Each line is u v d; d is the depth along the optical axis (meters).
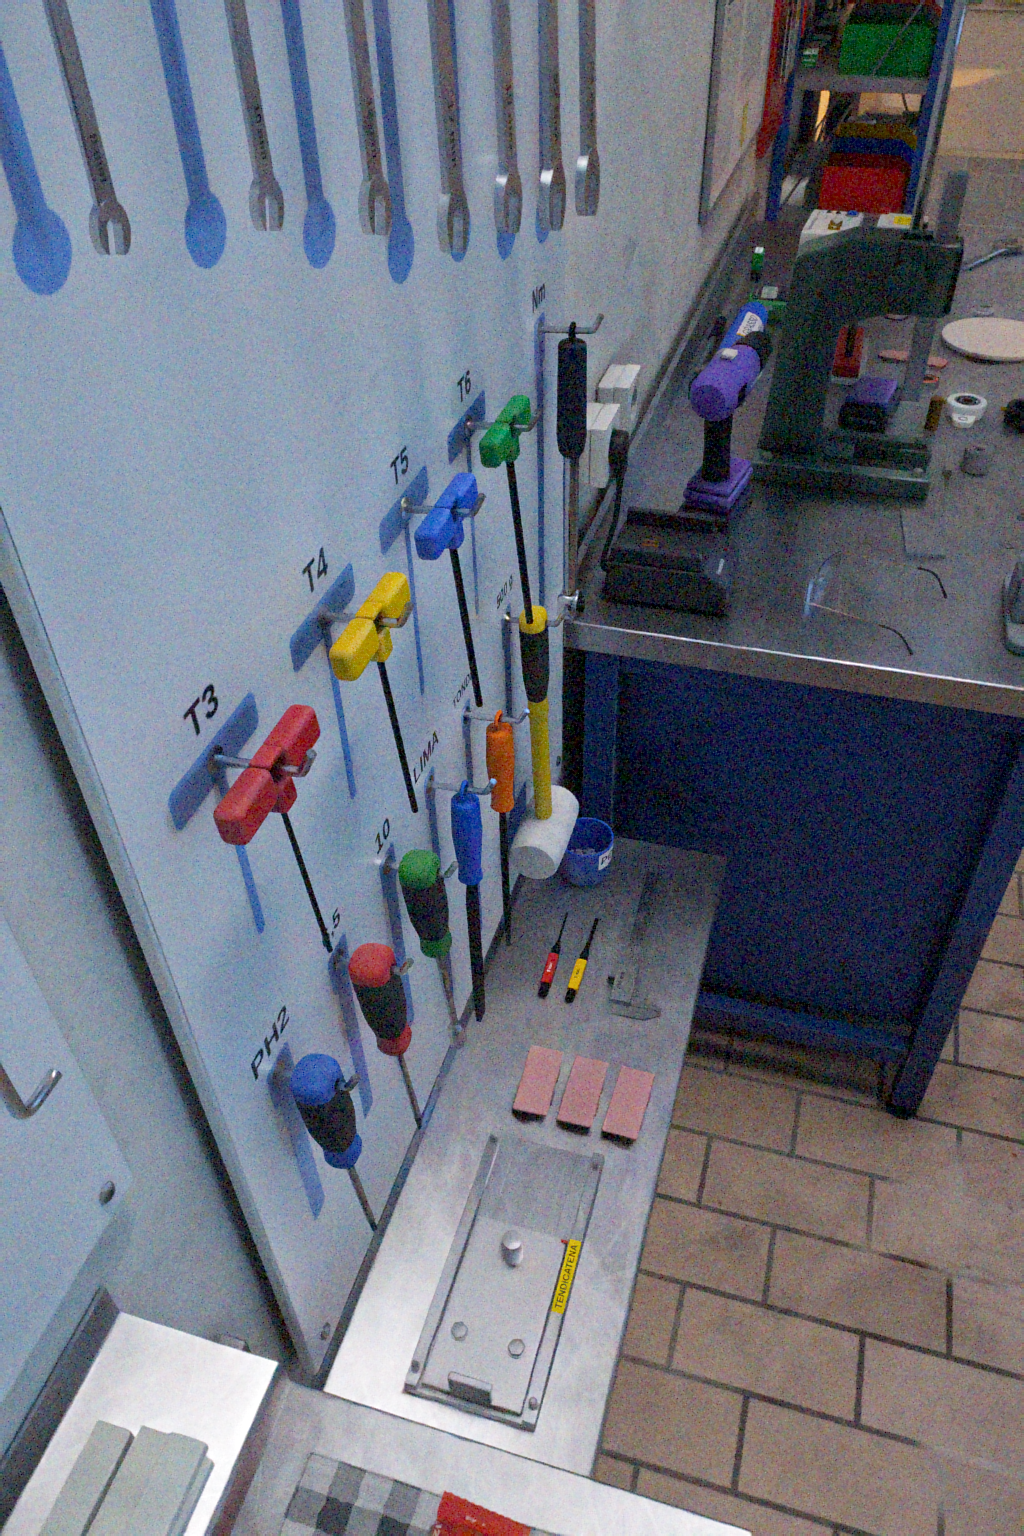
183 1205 0.671
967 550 1.466
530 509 1.080
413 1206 1.119
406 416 0.733
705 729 1.493
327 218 0.581
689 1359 1.571
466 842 0.936
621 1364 1.568
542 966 1.343
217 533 0.531
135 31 0.413
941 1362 1.561
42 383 0.398
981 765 1.404
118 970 0.556
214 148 0.474
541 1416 0.973
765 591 1.402
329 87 0.559
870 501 1.569
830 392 1.848
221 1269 0.741
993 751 1.386
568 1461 0.947
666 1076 1.226
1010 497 1.570
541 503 1.117
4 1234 0.482
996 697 1.259
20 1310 0.503
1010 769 1.362
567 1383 0.993
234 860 0.607
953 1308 1.616
